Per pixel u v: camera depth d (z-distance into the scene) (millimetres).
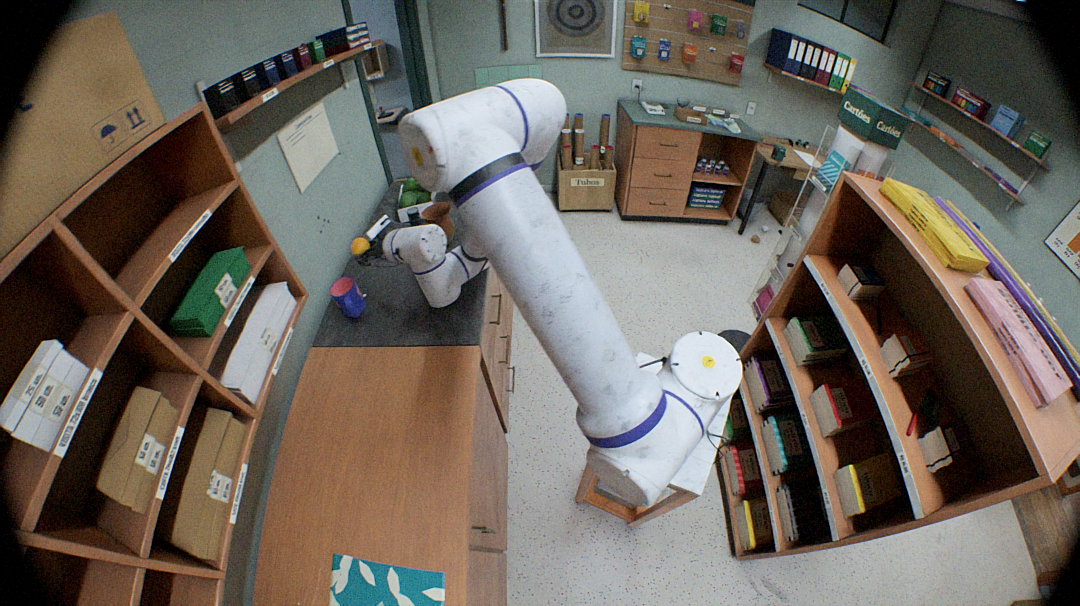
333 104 975
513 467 1597
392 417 815
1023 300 331
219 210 450
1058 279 715
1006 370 267
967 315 349
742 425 1478
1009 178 984
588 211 2842
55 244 130
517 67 2131
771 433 1117
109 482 186
